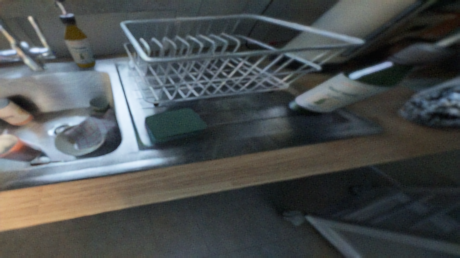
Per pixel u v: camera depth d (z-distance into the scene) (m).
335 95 0.207
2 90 0.392
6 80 0.365
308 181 0.961
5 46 0.385
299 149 0.204
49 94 0.433
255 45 0.491
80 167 0.188
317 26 0.307
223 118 0.254
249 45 0.492
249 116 0.257
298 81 0.328
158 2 0.349
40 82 0.387
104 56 0.448
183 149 0.205
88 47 0.341
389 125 0.232
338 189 0.923
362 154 0.197
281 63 0.372
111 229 0.799
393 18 0.245
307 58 0.336
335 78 0.206
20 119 0.432
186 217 0.832
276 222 0.808
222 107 0.275
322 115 0.255
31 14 0.332
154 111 0.271
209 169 0.185
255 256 0.713
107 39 0.410
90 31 0.382
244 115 0.259
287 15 0.425
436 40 0.298
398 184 0.934
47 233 0.792
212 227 0.797
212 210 0.854
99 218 0.836
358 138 0.215
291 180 0.968
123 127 0.236
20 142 0.311
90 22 0.362
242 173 0.181
